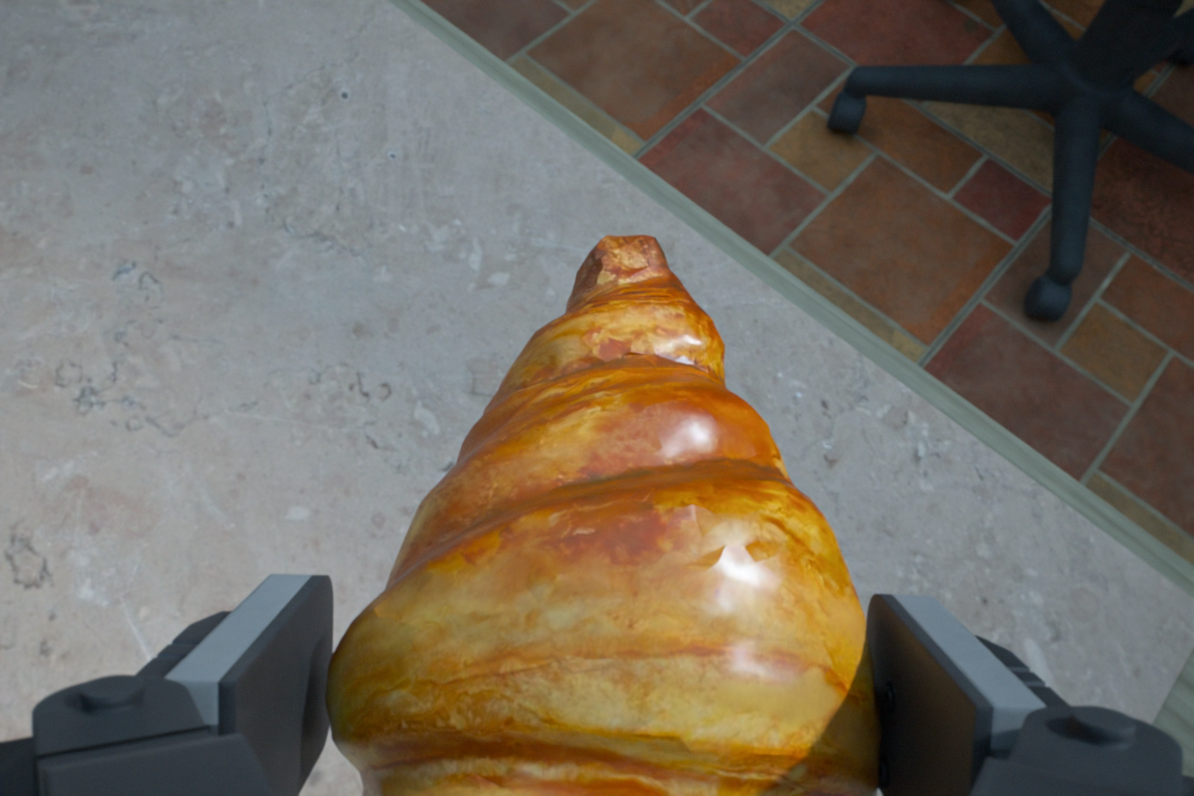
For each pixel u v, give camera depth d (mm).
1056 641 321
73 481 307
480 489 130
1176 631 327
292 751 119
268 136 378
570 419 133
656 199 387
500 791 111
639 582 112
